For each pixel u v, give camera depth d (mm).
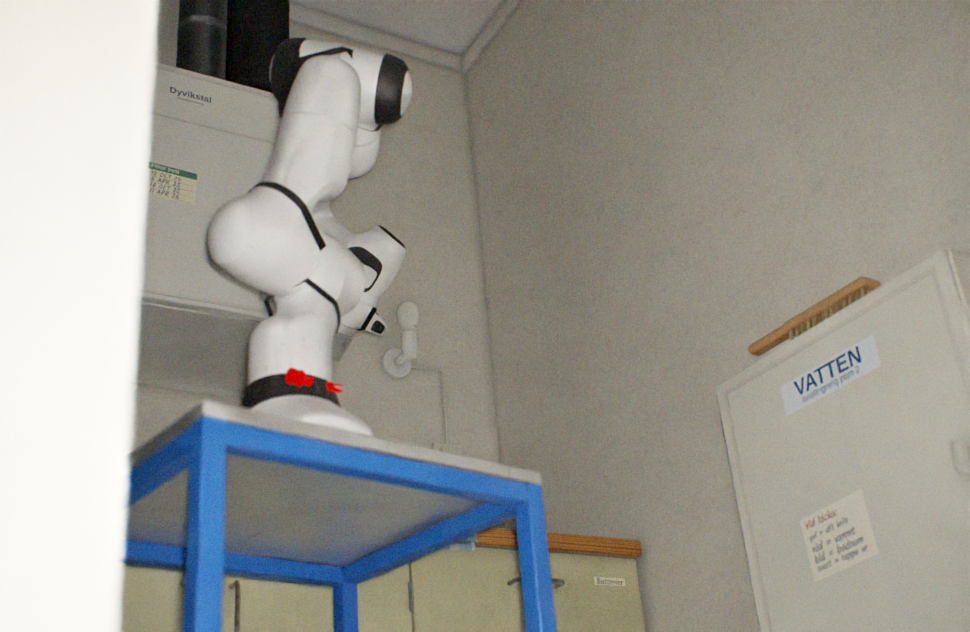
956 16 1771
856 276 1872
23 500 511
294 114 1553
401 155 3103
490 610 2036
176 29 2897
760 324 2060
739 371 2091
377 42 3224
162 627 1734
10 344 538
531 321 2797
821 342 1730
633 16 2599
